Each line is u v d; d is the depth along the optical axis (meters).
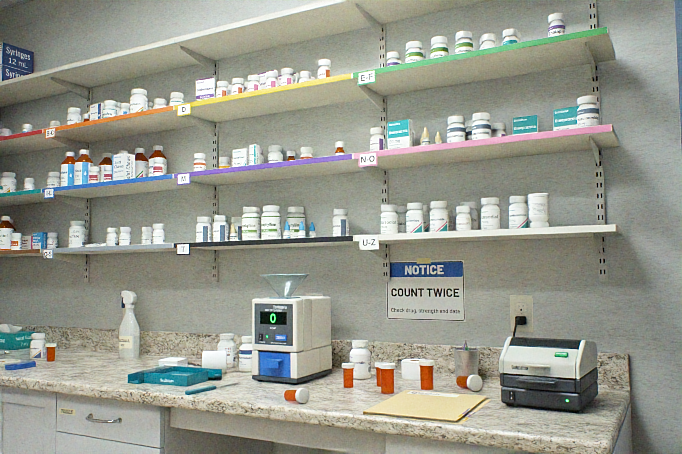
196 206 2.591
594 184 1.858
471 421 1.410
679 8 1.614
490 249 1.996
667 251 1.757
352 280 2.227
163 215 2.677
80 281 2.903
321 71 2.093
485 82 2.033
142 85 2.778
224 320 2.490
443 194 2.081
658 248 1.768
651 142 1.791
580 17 1.902
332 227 2.277
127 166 2.547
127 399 1.844
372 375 2.051
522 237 1.832
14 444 2.145
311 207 2.324
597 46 1.722
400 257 2.143
